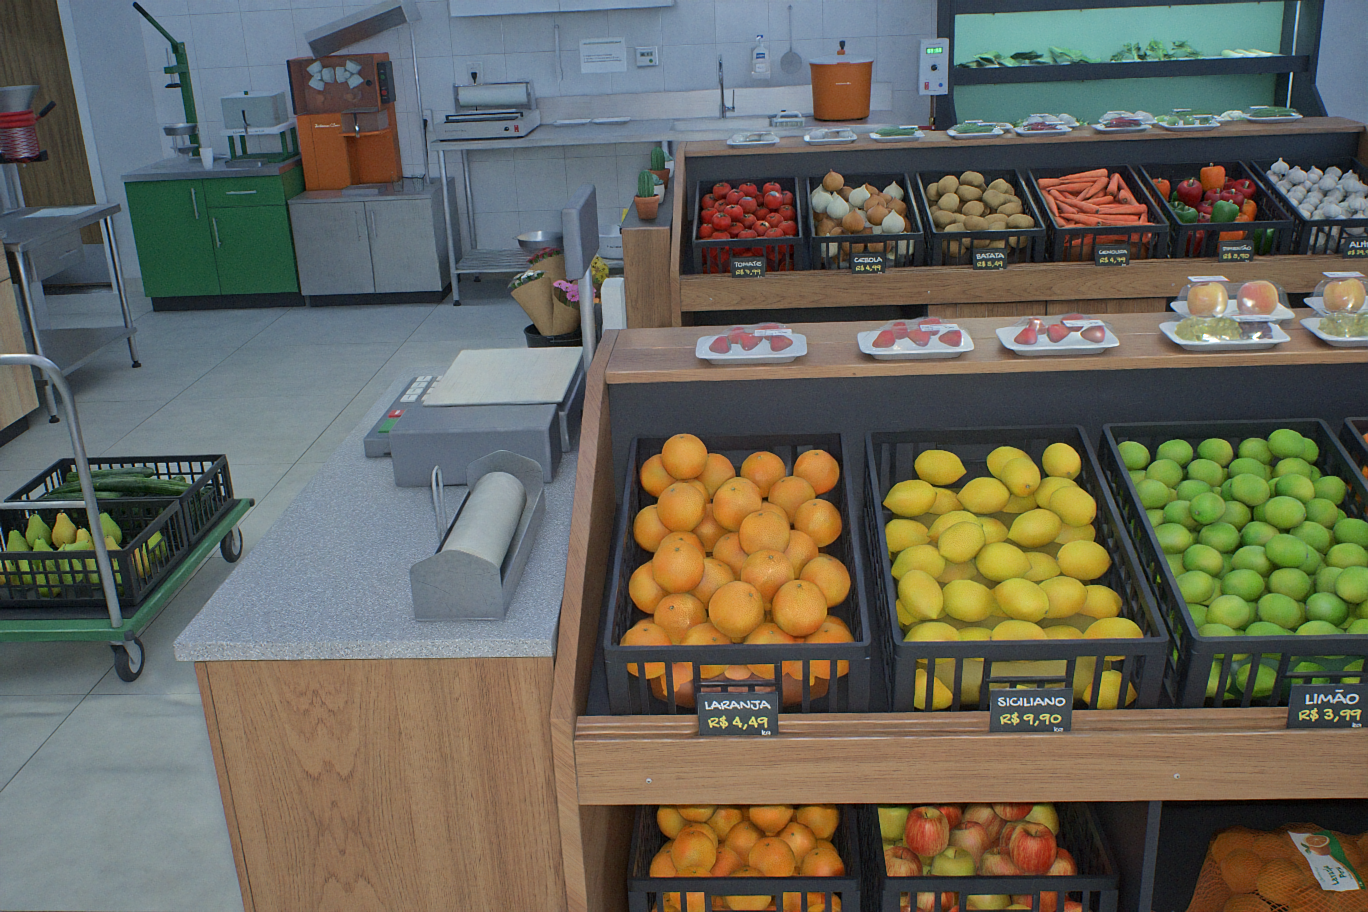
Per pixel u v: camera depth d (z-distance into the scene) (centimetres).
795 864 229.6
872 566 212.9
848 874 224.3
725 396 229.2
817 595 179.7
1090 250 429.8
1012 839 217.8
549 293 522.6
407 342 670.9
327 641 186.0
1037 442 228.9
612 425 232.3
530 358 278.1
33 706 346.7
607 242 734.5
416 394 278.5
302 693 189.2
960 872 219.8
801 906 203.8
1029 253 429.1
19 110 587.6
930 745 177.1
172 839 289.8
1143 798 178.1
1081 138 469.6
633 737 180.1
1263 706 184.1
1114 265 425.1
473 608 188.9
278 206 729.0
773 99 749.5
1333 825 255.9
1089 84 735.6
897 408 228.2
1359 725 173.8
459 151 772.3
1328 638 171.6
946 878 200.4
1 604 357.0
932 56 690.6
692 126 742.8
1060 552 194.3
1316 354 217.3
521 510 215.0
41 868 282.1
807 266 450.9
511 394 255.3
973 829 227.4
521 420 237.9
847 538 212.5
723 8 735.6
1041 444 228.9
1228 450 213.7
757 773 180.2
